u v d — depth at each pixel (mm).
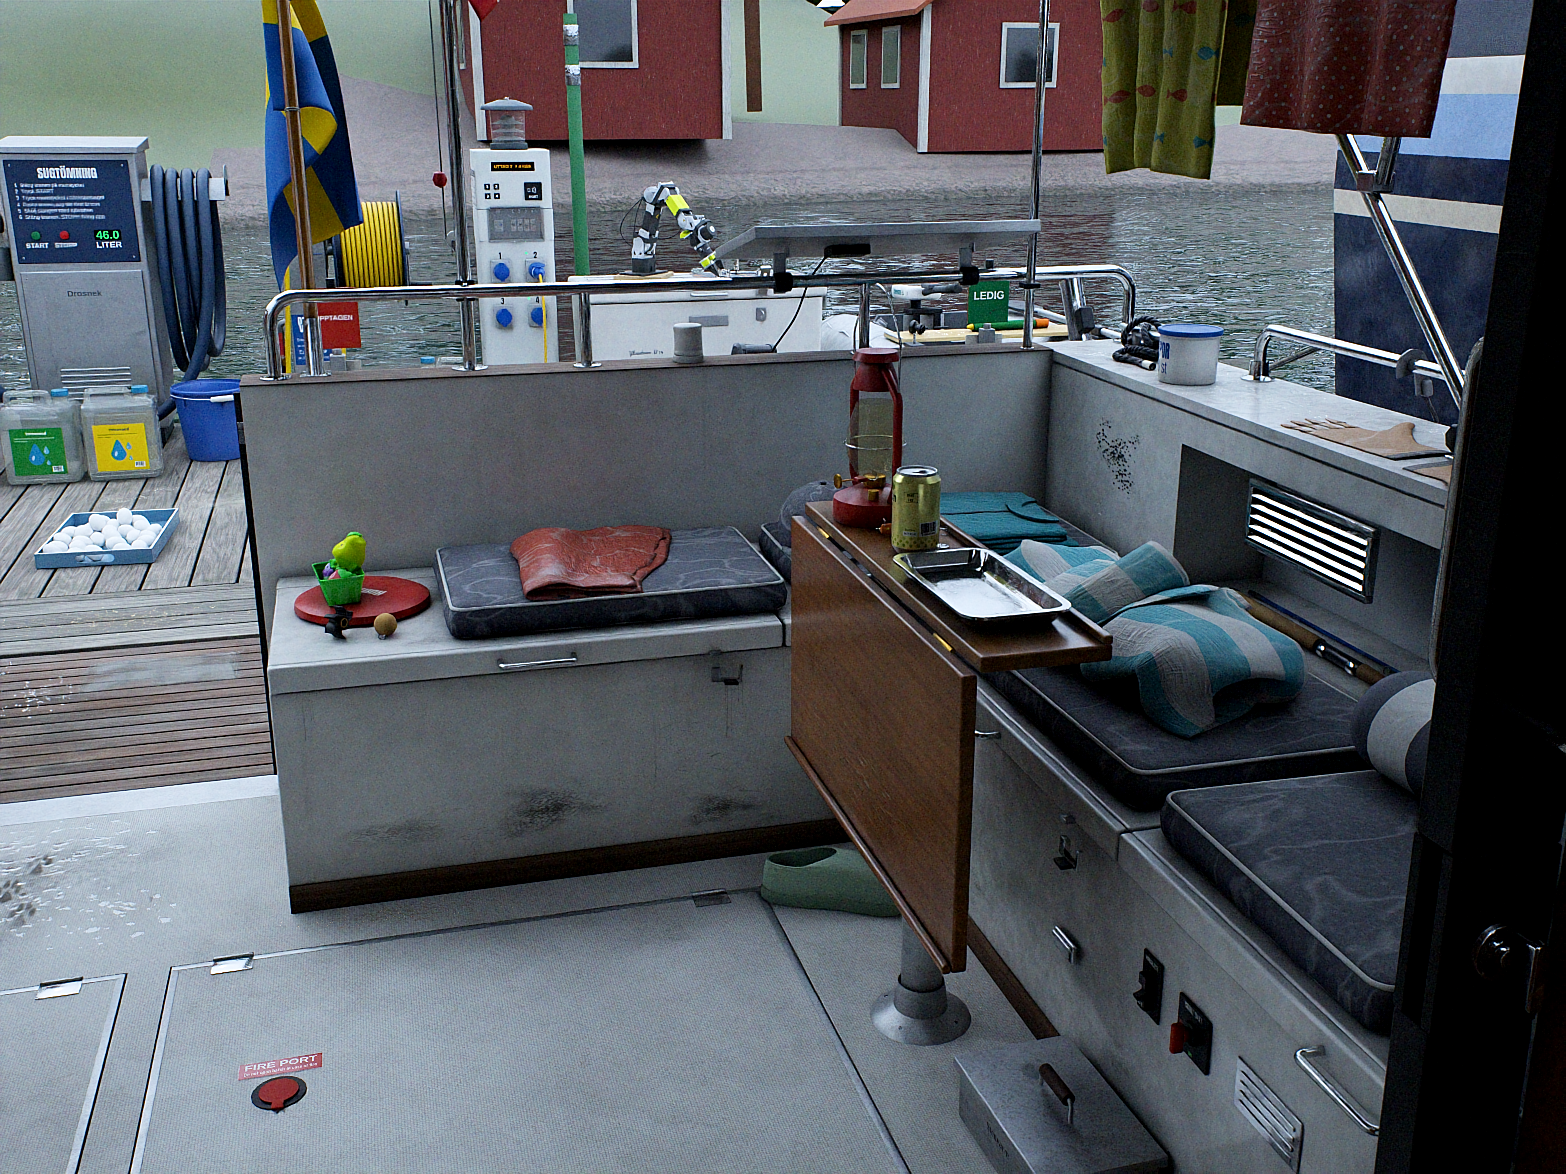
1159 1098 1892
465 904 2612
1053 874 2143
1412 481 2117
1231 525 2776
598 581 2623
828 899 2582
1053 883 2146
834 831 2811
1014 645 1775
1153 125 2583
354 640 2564
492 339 6326
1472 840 689
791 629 2451
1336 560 2285
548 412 2941
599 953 2463
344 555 2651
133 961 2450
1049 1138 1895
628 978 2394
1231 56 2430
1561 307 620
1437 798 697
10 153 5614
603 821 2689
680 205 6294
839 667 2206
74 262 5757
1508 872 700
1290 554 2389
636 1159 1992
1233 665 2038
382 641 2559
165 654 3776
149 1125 2064
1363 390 3787
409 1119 2071
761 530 3034
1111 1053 2012
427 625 2636
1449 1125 736
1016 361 3162
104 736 3298
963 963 1850
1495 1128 744
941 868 1855
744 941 2497
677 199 6304
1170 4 2471
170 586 4293
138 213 5775
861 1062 2188
